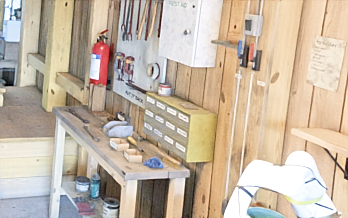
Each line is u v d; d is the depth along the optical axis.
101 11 4.136
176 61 3.154
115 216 3.309
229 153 2.408
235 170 2.367
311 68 2.178
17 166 4.207
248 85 2.295
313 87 2.172
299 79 2.239
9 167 4.185
